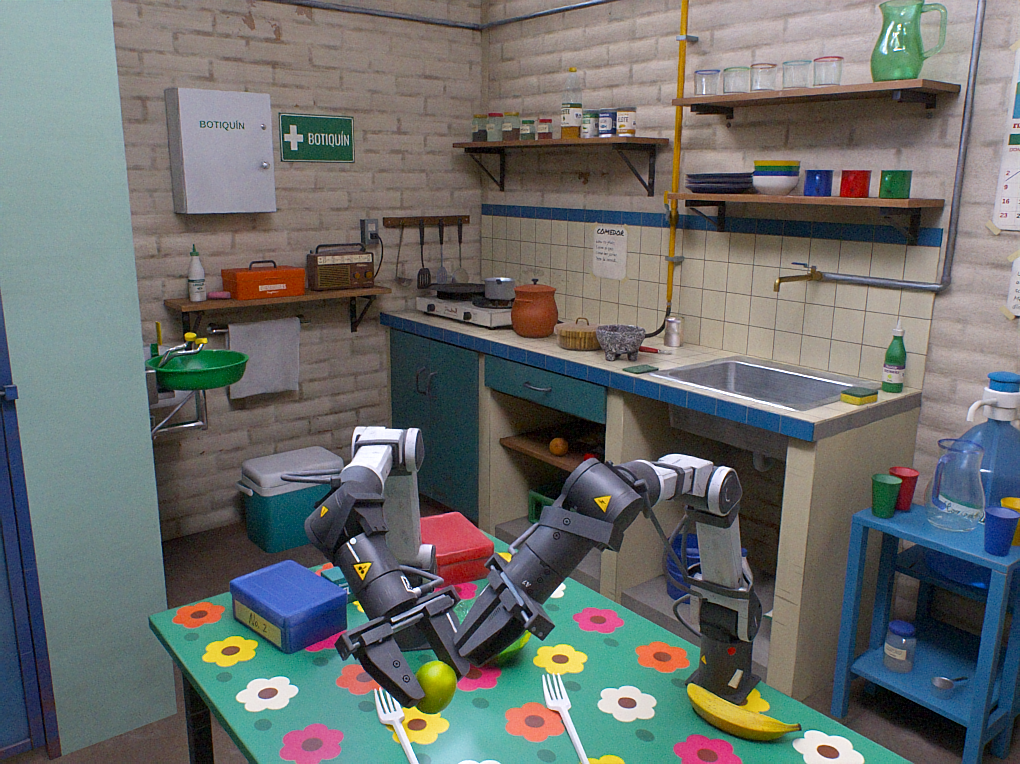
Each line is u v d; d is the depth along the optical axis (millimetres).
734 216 3093
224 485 3692
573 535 885
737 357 3062
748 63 2960
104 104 2027
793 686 2473
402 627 927
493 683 1313
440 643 922
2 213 1938
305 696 1276
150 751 2277
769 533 3167
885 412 2509
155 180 3279
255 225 3564
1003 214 2384
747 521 3239
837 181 2762
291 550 3497
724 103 2860
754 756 1154
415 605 933
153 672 2372
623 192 3508
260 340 3569
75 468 2141
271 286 3434
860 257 2725
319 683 1309
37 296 2015
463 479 3641
